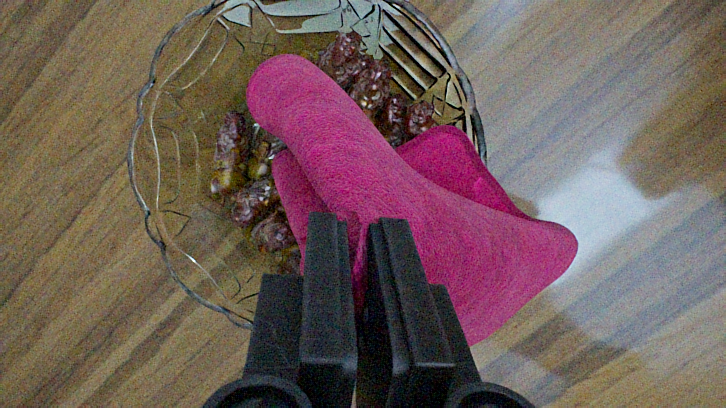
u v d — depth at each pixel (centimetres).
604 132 29.7
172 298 37.0
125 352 38.4
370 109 26.2
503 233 16.6
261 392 5.4
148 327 37.7
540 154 30.6
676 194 29.4
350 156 11.6
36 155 37.9
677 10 28.2
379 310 7.1
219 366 36.9
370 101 27.4
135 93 35.6
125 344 38.3
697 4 28.0
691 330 30.1
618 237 30.3
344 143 12.1
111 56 35.6
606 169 30.0
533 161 30.7
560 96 30.0
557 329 31.7
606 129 29.7
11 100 37.7
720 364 30.0
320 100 14.6
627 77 29.1
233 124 30.5
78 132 36.9
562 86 29.9
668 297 30.1
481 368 33.0
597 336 31.2
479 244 14.4
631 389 31.2
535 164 30.7
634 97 29.2
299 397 5.2
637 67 29.0
